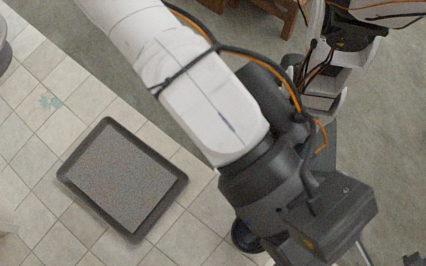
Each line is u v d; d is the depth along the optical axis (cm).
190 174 78.5
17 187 77.1
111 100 84.4
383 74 187.7
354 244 39.5
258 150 34.7
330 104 108.3
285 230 36.7
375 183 166.9
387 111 180.0
